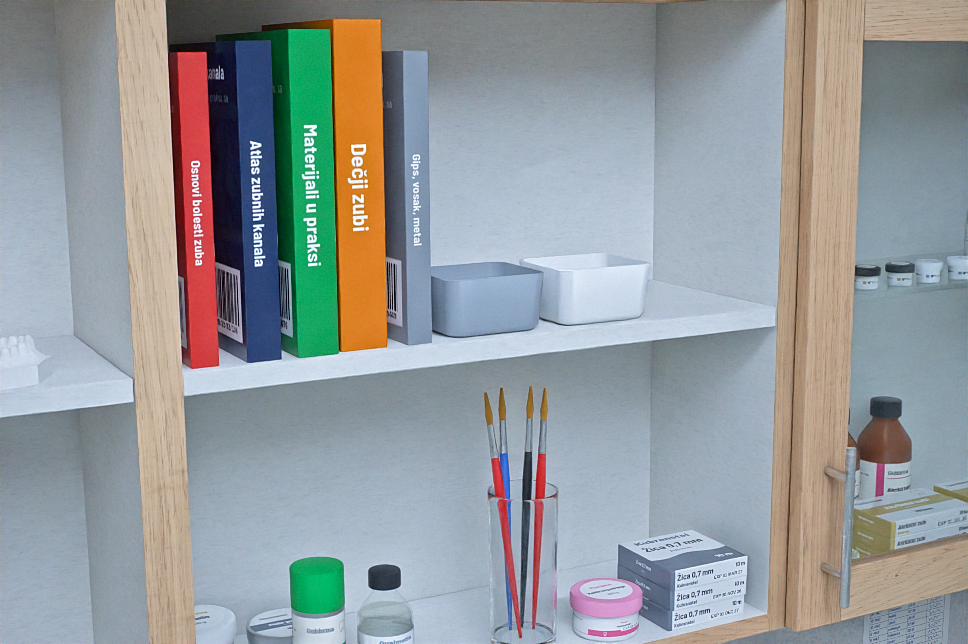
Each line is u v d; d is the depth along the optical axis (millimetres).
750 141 1321
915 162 1634
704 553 1360
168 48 1208
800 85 1280
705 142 1382
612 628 1297
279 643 1258
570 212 1424
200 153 1041
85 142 1103
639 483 1519
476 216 1374
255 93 1052
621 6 1414
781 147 1284
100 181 1070
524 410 1435
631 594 1310
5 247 1170
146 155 1011
